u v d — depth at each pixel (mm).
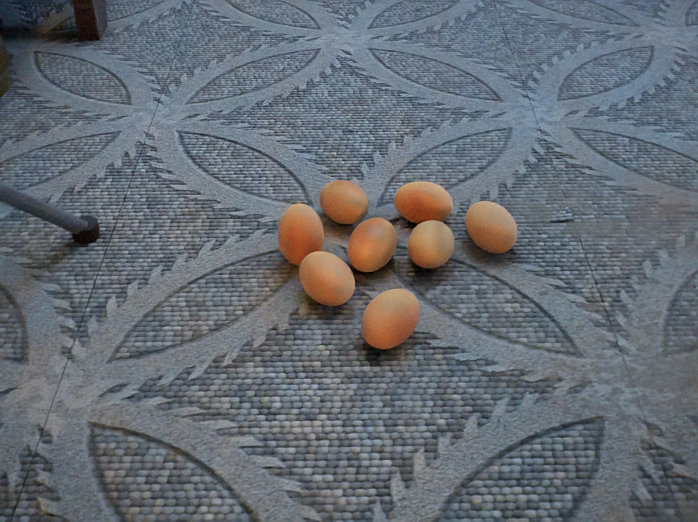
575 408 700
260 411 699
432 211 874
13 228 900
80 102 1118
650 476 647
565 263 849
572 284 824
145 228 899
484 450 667
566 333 770
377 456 663
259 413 698
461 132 1053
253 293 816
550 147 1024
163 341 765
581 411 698
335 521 617
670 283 824
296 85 1153
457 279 831
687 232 889
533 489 638
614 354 749
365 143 1033
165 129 1062
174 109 1102
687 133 1048
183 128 1064
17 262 855
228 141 1038
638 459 659
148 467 656
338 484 642
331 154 1014
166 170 988
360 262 816
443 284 825
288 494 636
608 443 672
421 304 802
